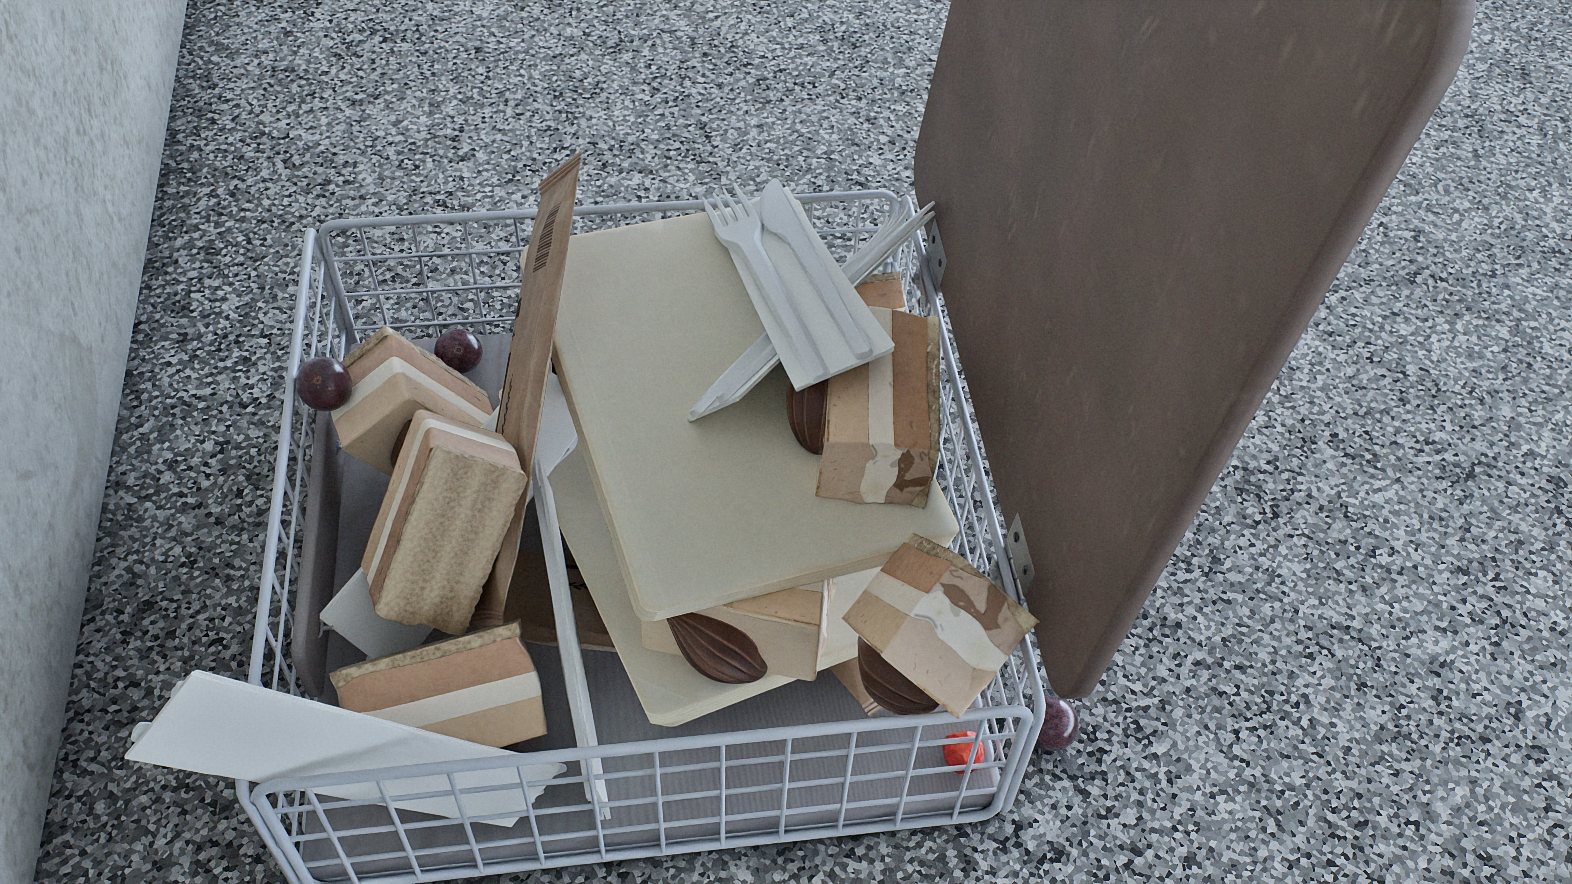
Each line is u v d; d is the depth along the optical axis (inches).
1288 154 14.17
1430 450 29.84
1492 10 40.07
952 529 23.59
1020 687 22.46
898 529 23.49
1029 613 20.52
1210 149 15.78
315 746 19.99
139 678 25.36
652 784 23.60
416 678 22.36
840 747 24.16
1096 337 19.06
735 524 23.23
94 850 23.37
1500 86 37.87
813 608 22.83
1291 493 28.98
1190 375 16.35
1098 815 24.39
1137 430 17.82
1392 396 30.76
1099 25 18.78
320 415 25.93
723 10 38.81
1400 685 26.25
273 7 38.04
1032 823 24.25
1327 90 13.47
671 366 25.09
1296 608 27.22
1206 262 15.92
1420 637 26.92
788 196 27.10
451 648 22.51
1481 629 27.09
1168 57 16.78
